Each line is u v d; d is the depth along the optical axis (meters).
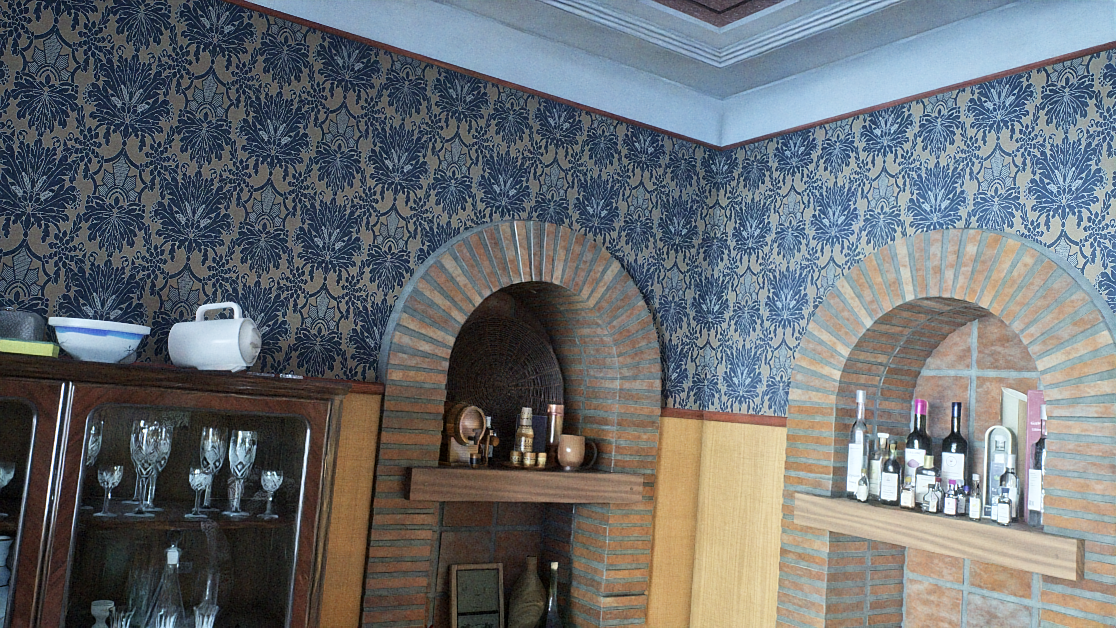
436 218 2.899
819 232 3.138
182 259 2.467
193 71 2.501
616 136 3.318
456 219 2.939
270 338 2.592
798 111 3.286
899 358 3.056
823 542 2.917
